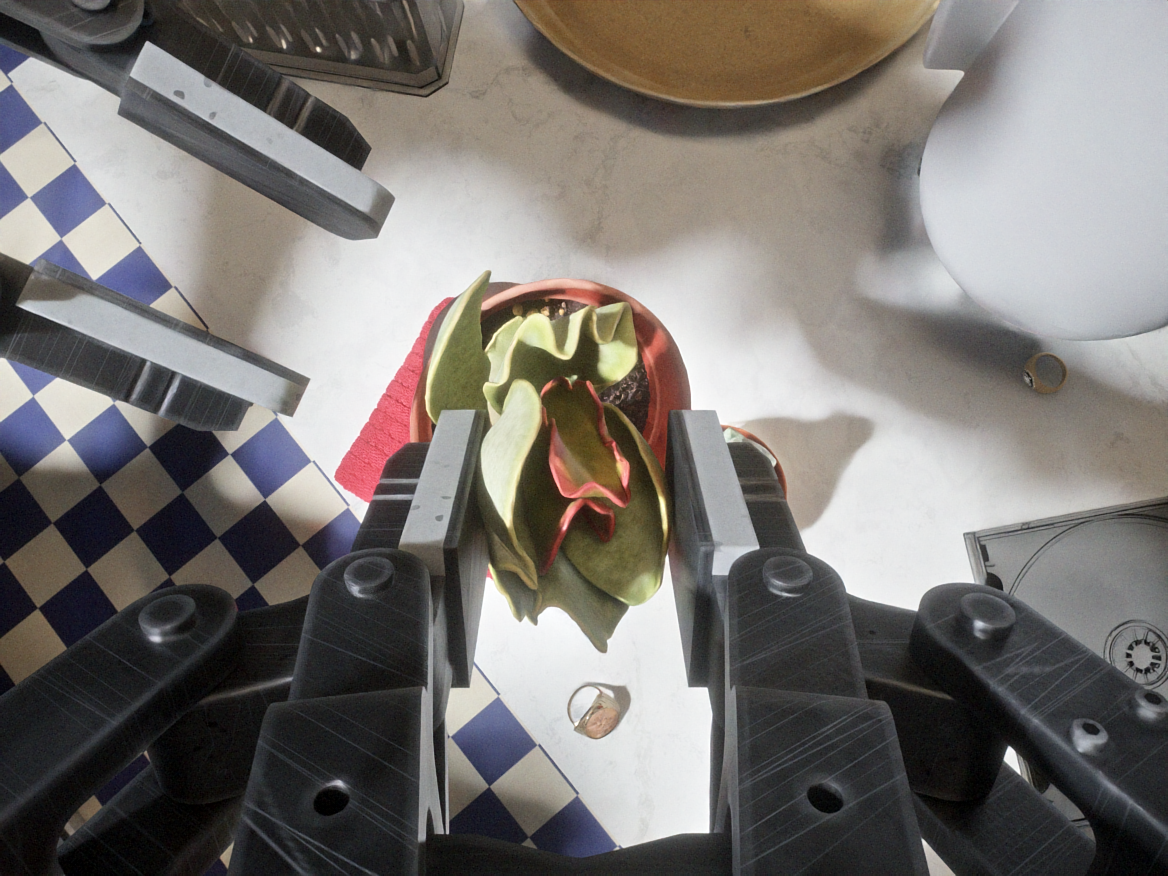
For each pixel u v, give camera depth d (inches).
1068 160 9.80
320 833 2.16
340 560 3.48
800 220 15.65
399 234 15.76
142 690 2.84
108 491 15.25
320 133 4.75
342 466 14.01
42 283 4.06
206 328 15.62
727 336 15.38
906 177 15.72
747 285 15.50
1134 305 11.31
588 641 14.71
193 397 4.65
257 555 15.04
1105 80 8.79
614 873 2.35
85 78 4.57
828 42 15.82
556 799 14.40
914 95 15.93
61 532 15.17
